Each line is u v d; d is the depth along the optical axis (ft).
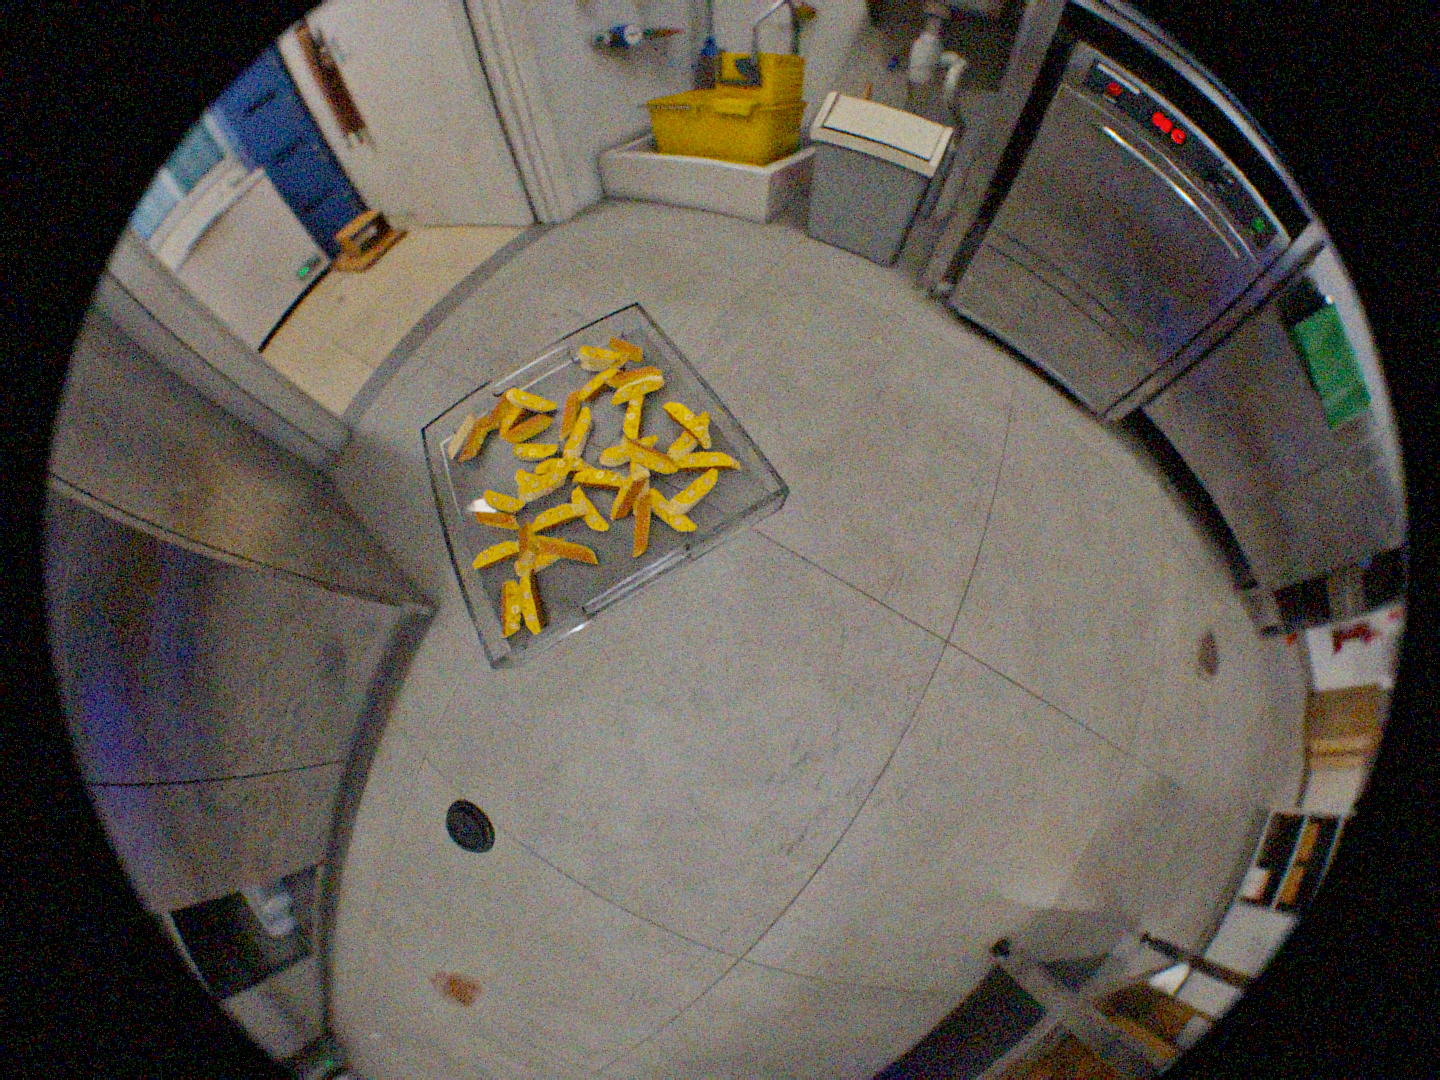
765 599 1.663
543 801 1.401
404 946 0.970
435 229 2.846
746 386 1.959
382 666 1.463
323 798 0.947
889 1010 0.977
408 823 1.293
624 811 1.406
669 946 1.191
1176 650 1.523
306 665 0.840
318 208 2.139
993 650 1.590
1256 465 0.853
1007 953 0.960
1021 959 0.831
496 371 2.026
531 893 1.247
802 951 1.178
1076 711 1.477
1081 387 1.830
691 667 1.585
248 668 0.561
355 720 1.161
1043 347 1.823
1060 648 1.579
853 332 2.097
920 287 2.221
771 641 1.615
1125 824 1.204
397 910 1.075
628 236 2.423
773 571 1.695
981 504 1.795
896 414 1.930
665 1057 0.863
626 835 1.373
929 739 1.487
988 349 2.127
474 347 2.102
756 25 0.822
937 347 2.097
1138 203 0.554
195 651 0.334
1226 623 1.540
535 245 2.458
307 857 0.758
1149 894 0.900
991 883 1.228
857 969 1.118
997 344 2.152
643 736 1.503
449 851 1.273
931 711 1.522
